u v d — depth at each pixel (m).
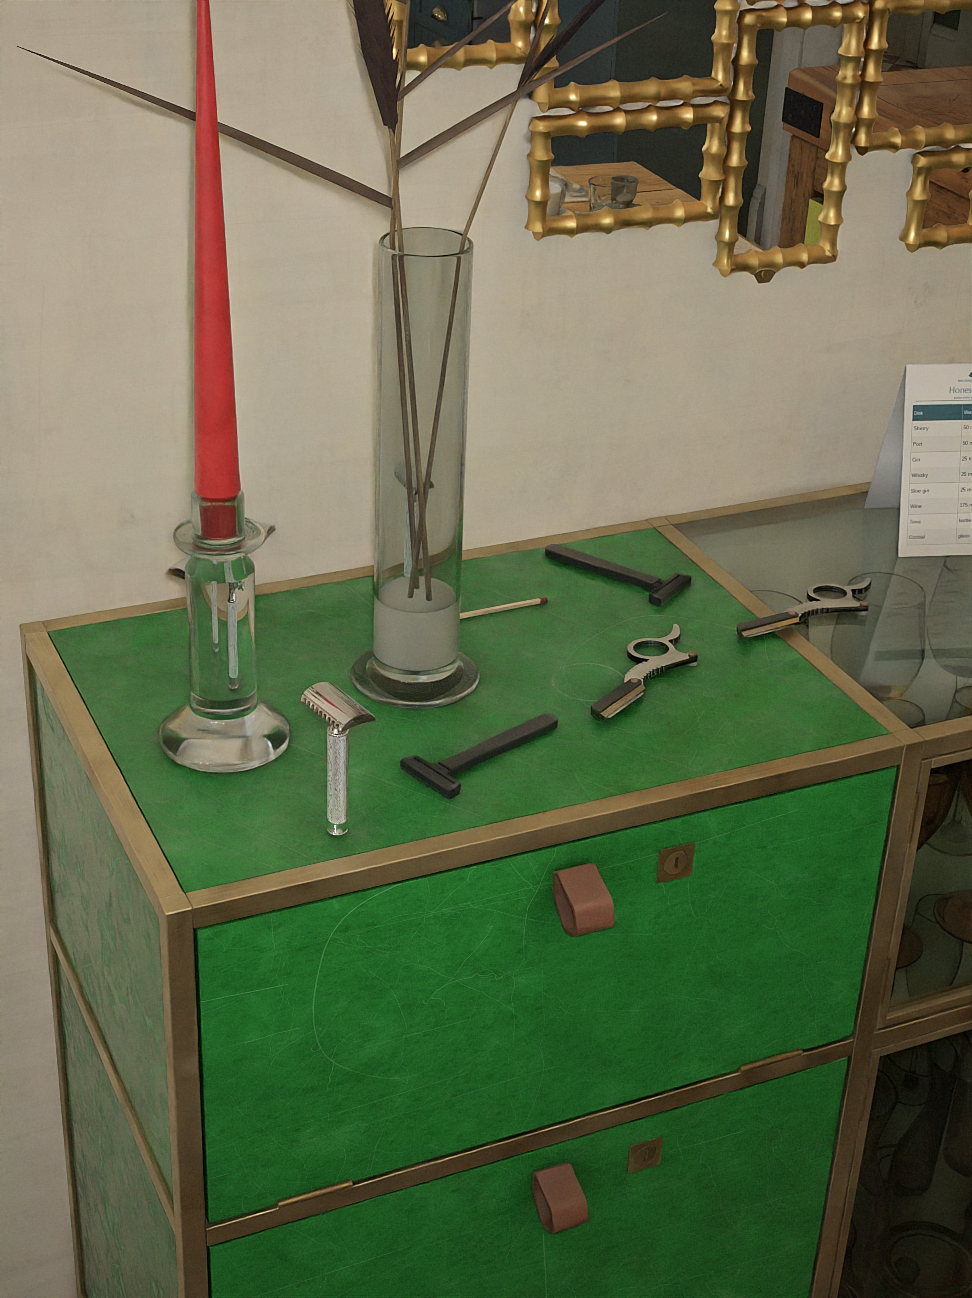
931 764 1.331
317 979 1.191
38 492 1.389
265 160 1.345
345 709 1.140
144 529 1.437
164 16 1.272
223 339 1.141
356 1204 1.296
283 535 1.488
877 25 1.473
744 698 1.353
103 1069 1.418
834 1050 1.428
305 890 1.154
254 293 1.387
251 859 1.169
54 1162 1.680
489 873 1.209
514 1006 1.272
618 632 1.426
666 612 1.456
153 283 1.352
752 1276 1.515
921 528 1.547
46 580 1.423
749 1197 1.468
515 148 1.419
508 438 1.531
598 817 1.224
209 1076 1.191
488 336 1.482
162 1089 1.232
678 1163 1.415
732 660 1.398
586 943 1.272
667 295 1.531
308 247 1.388
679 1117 1.391
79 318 1.342
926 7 1.482
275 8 1.299
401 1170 1.300
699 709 1.338
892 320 1.635
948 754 1.334
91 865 1.322
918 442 1.532
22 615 1.428
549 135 1.400
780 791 1.281
